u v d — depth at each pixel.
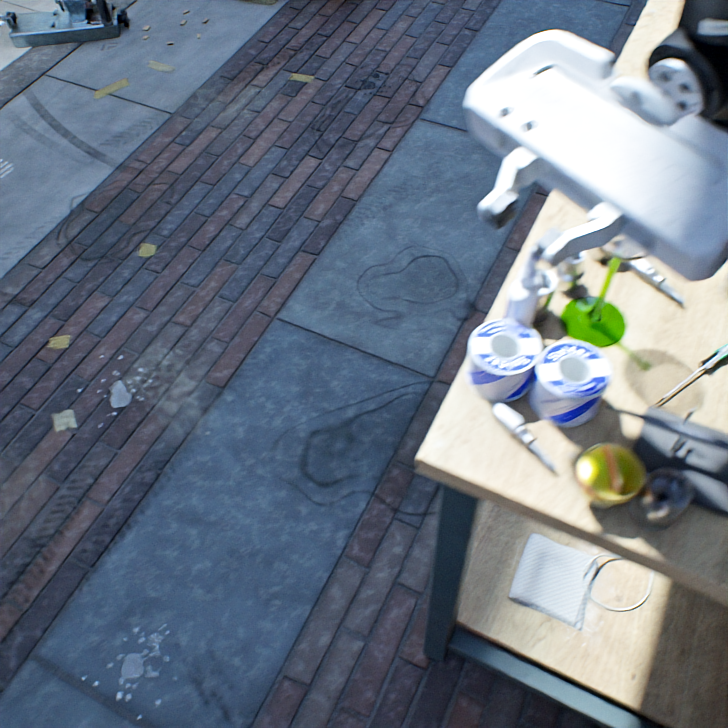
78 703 1.272
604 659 1.130
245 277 1.860
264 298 1.819
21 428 1.614
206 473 1.527
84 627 1.349
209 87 2.360
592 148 0.427
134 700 1.271
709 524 0.589
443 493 0.716
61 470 1.546
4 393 1.670
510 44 2.439
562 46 0.455
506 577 1.211
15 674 1.309
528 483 0.616
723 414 0.649
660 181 0.405
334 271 1.860
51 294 1.848
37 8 2.686
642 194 0.405
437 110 2.243
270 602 1.361
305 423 1.590
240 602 1.364
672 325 0.710
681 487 0.567
